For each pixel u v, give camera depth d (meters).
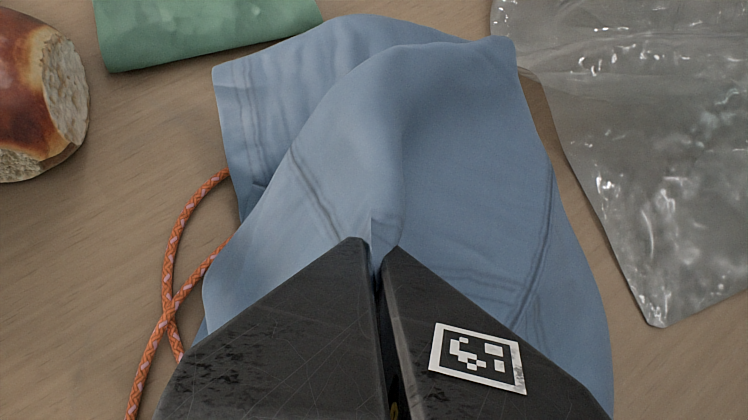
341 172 0.130
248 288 0.145
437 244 0.154
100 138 0.197
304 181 0.142
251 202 0.180
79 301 0.173
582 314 0.169
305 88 0.166
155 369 0.168
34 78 0.159
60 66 0.177
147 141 0.199
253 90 0.172
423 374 0.059
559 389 0.060
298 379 0.054
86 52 0.211
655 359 0.194
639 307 0.202
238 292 0.148
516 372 0.062
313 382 0.054
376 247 0.095
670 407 0.188
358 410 0.051
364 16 0.173
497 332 0.072
